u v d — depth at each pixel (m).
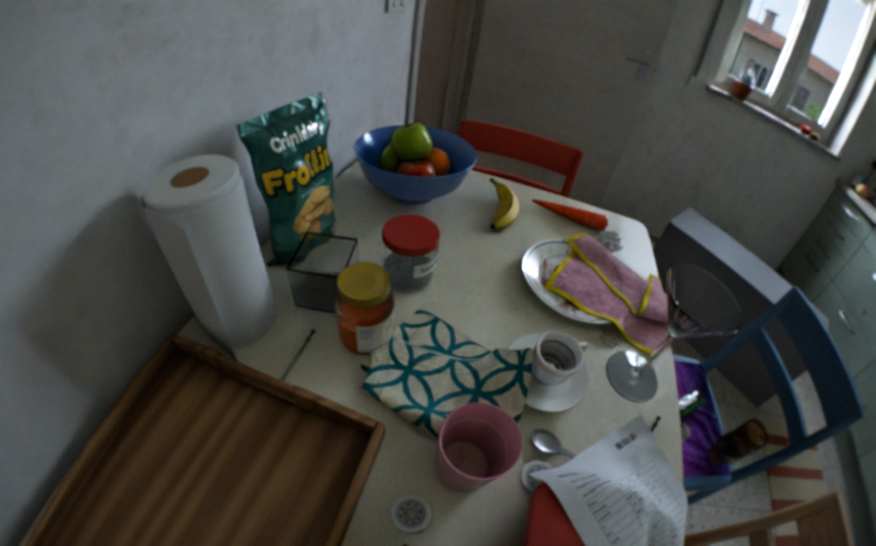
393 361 0.433
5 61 0.134
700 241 1.305
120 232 0.313
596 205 2.025
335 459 0.334
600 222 0.690
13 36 0.131
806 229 1.615
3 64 0.133
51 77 0.181
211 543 0.245
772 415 1.163
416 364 0.433
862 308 1.054
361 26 0.641
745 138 1.509
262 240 0.594
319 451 0.338
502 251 0.626
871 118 1.030
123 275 0.331
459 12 1.589
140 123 0.295
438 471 0.325
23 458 0.203
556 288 0.552
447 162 0.707
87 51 0.203
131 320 0.355
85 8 0.180
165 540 0.233
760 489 0.911
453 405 0.393
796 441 0.476
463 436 0.358
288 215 0.480
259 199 0.551
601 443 0.377
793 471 0.941
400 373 0.421
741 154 1.573
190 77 0.335
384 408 0.394
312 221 0.525
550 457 0.364
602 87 1.582
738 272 1.179
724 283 1.242
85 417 0.293
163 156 0.342
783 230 1.702
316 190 0.503
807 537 0.266
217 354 0.361
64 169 0.226
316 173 0.494
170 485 0.275
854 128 1.125
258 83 0.449
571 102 1.688
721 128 1.542
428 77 1.969
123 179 0.298
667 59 1.450
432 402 0.394
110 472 0.263
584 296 0.543
